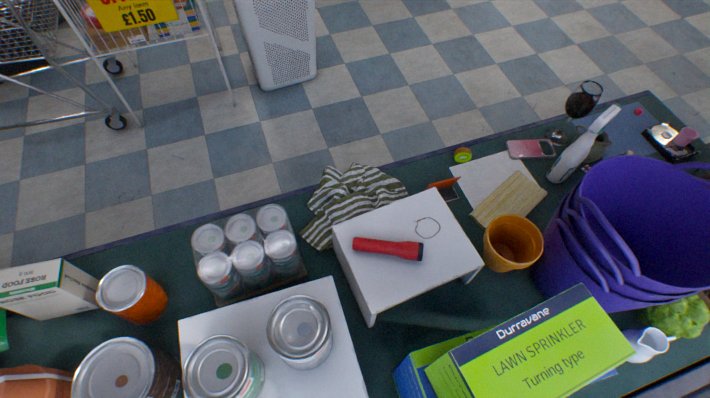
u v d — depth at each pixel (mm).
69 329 946
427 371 600
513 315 984
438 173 1209
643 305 787
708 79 2342
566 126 1321
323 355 632
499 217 986
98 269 1027
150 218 1780
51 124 2060
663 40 2529
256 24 1841
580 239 779
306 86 2245
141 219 1776
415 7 2665
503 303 1000
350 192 1149
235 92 2209
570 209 797
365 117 2129
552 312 490
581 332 478
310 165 1953
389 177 1178
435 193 1005
